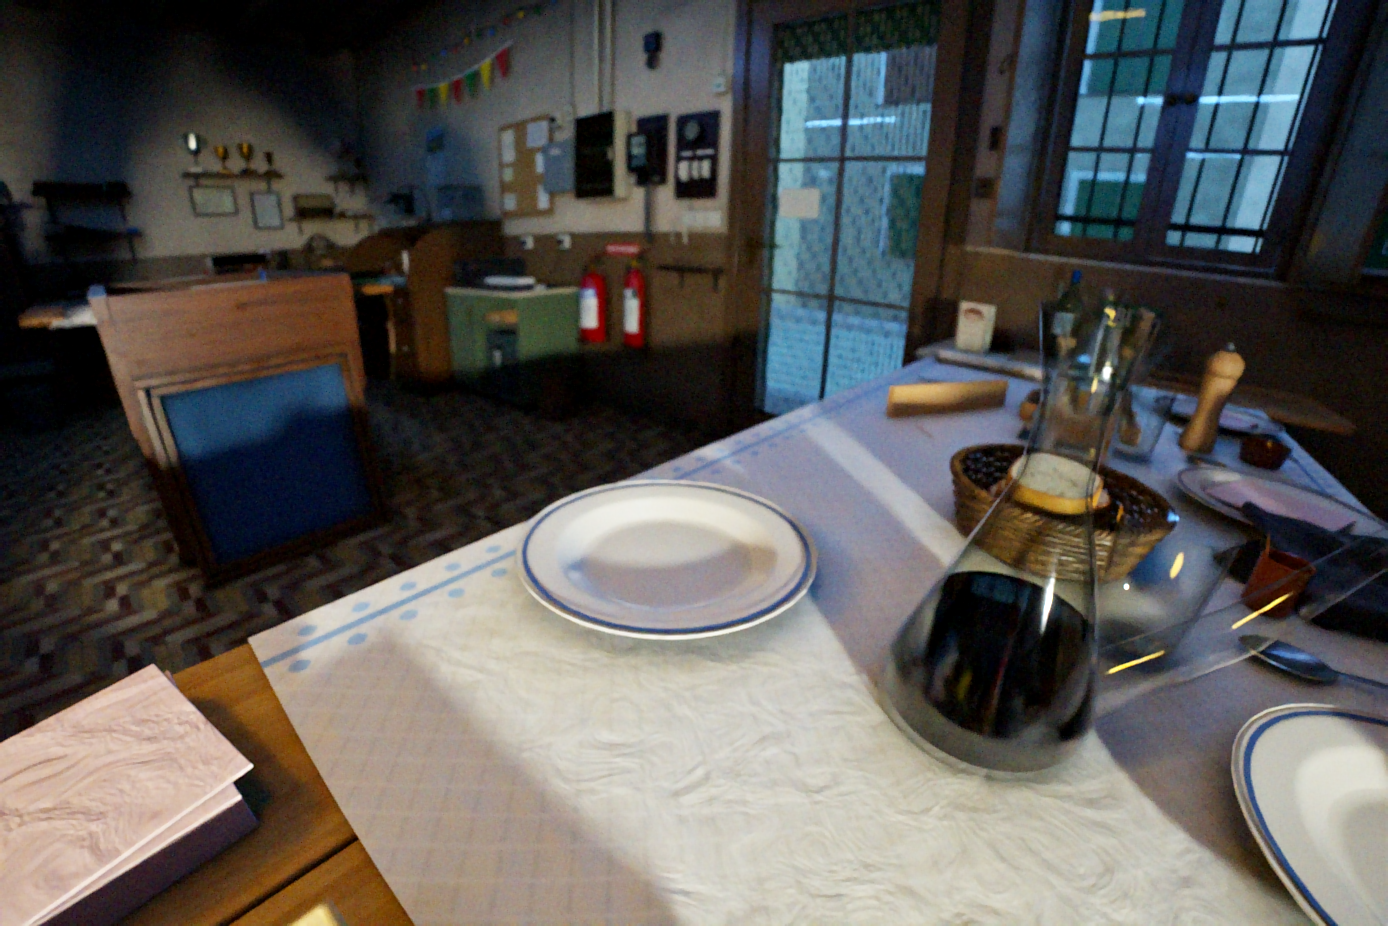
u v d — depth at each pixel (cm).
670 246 283.0
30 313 158.0
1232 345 72.2
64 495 211.0
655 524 51.4
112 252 357.9
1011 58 133.7
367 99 447.7
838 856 22.9
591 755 28.2
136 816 19.6
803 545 45.5
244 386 160.1
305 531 180.8
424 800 24.7
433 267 339.7
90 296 128.4
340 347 179.2
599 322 319.4
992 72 167.8
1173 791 24.8
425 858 22.0
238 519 163.3
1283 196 135.6
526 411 335.0
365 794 24.6
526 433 300.1
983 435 80.7
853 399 95.9
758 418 281.1
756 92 225.6
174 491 145.5
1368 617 34.9
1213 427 76.0
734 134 237.8
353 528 191.5
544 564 41.9
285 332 167.4
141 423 141.7
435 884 20.9
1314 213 123.8
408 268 326.9
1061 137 168.8
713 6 223.6
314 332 174.9
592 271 311.3
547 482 242.3
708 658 35.8
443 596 40.6
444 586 41.8
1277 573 37.3
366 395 370.3
